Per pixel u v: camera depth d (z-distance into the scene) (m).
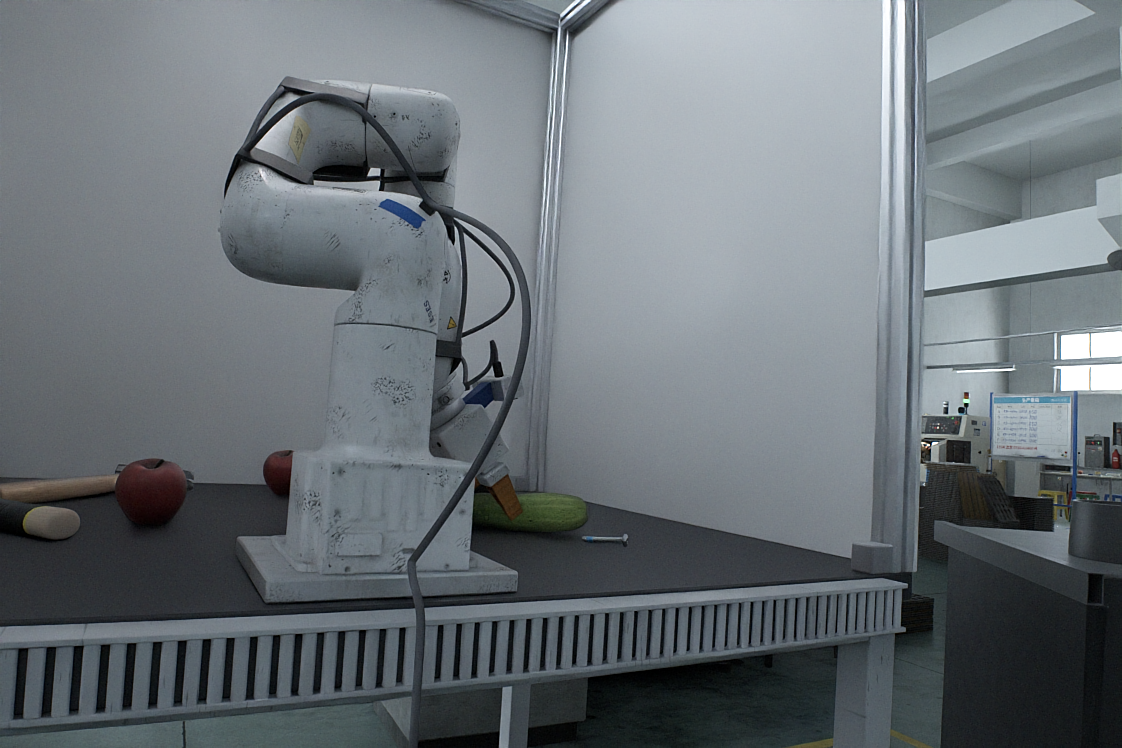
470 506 0.548
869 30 0.860
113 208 1.141
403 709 2.244
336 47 1.317
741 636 0.601
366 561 0.510
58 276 1.102
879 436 0.766
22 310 1.078
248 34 1.246
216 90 1.219
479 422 0.825
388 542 0.518
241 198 0.564
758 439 0.959
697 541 0.888
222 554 0.622
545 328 1.469
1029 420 11.352
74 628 0.399
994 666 1.194
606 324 1.302
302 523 0.516
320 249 0.564
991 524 6.509
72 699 0.384
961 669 1.337
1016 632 1.122
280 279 0.582
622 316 1.261
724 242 1.052
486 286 1.438
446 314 0.773
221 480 1.201
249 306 1.232
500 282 1.453
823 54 0.919
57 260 1.102
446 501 0.538
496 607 0.519
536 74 1.509
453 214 0.555
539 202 1.500
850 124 0.873
